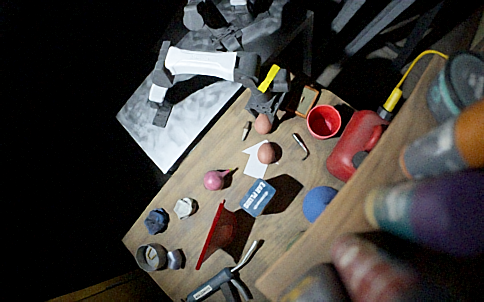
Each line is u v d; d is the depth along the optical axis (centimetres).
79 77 238.2
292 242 65.4
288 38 92.1
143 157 195.5
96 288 73.4
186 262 83.0
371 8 109.9
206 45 100.3
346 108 76.9
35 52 291.7
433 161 21.6
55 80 253.8
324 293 20.8
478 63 21.8
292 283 31.5
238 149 84.3
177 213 83.9
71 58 251.2
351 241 26.1
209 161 86.3
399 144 31.2
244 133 82.9
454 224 11.8
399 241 29.2
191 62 55.8
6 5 263.5
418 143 25.1
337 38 168.8
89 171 209.6
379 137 53.4
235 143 84.9
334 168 64.6
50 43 279.4
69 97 237.6
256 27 95.5
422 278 11.0
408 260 25.6
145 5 229.3
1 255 184.5
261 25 95.1
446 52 142.7
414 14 153.5
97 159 209.6
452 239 11.6
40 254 219.5
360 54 162.4
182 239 84.7
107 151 207.4
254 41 94.7
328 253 31.7
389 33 158.1
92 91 226.7
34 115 257.1
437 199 13.1
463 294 12.9
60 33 275.3
